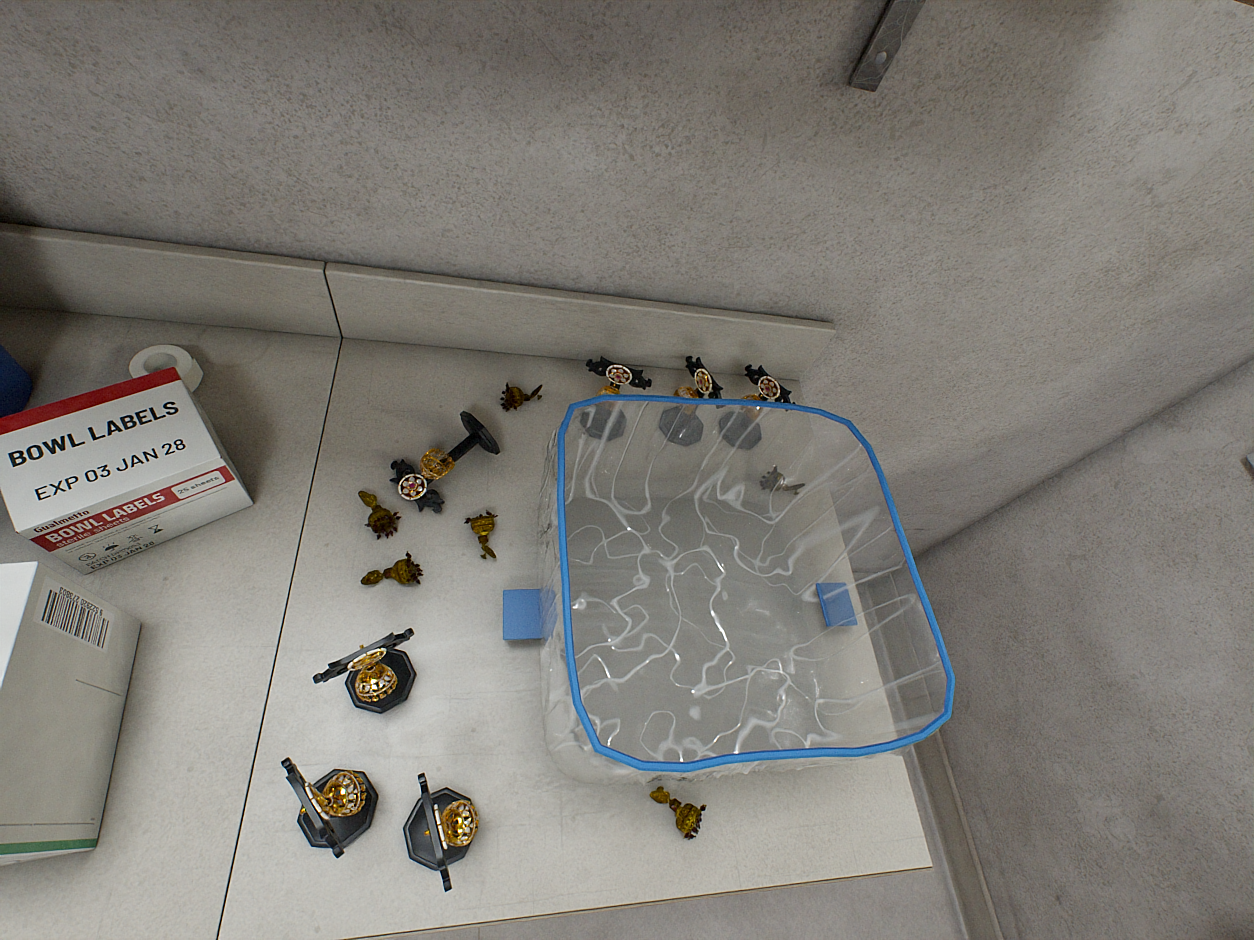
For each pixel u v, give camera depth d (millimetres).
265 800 460
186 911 419
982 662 1349
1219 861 906
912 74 496
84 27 426
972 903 1345
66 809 395
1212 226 662
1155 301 763
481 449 657
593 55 466
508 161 537
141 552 527
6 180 518
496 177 549
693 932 1239
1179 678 968
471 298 648
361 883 449
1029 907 1210
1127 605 1051
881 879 1371
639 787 525
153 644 495
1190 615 956
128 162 512
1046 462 1141
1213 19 476
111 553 507
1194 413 963
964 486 1208
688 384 774
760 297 706
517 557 604
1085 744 1113
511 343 715
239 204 554
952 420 982
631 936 1212
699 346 744
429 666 535
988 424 1001
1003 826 1278
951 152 561
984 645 1346
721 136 531
